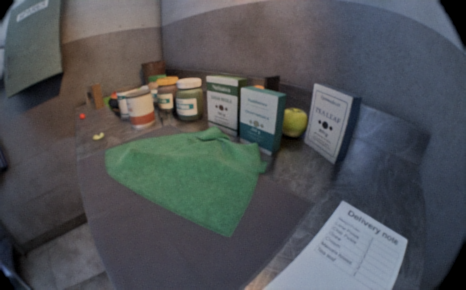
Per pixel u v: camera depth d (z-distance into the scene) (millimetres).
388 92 349
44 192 750
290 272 162
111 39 818
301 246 194
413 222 174
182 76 971
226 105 430
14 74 331
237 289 151
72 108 800
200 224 228
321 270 157
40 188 721
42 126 671
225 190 286
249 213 247
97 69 835
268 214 244
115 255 172
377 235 178
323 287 137
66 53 645
